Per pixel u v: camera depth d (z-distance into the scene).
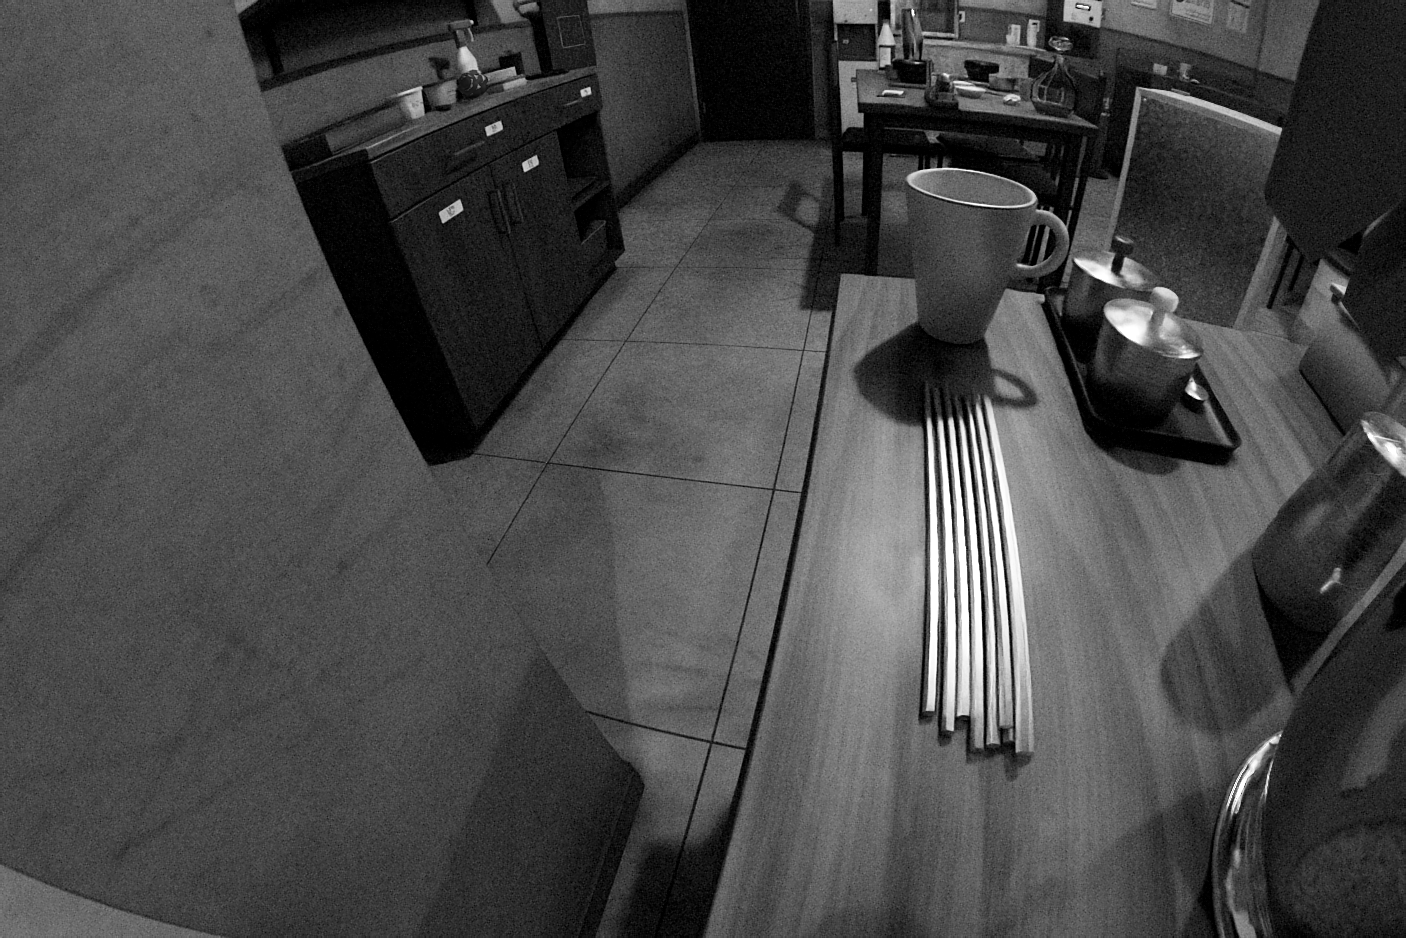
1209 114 0.870
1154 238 1.182
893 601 0.243
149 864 0.132
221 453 0.190
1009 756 0.182
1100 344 0.308
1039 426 0.314
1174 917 0.117
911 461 0.306
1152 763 0.163
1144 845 0.141
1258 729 0.155
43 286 0.103
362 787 0.272
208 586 0.184
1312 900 0.064
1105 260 0.350
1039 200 1.435
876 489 0.294
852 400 0.352
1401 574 0.082
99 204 0.117
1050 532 0.256
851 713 0.207
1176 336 0.270
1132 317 0.288
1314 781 0.083
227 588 0.194
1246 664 0.178
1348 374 0.257
